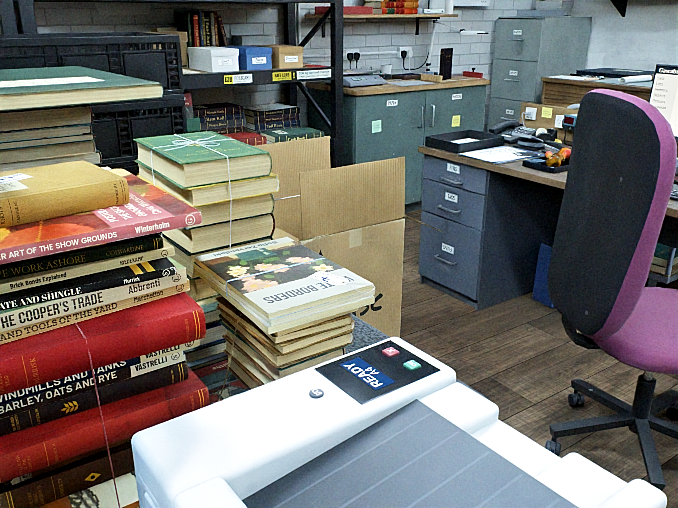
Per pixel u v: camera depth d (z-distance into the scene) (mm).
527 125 3464
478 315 3053
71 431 775
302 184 1846
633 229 1609
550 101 4785
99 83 1272
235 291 924
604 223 1728
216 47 3627
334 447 676
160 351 829
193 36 3702
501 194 2941
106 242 746
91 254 804
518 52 5124
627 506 559
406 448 665
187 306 830
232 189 1068
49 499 802
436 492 607
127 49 1767
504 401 2382
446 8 4671
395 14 4365
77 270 791
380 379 748
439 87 4333
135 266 827
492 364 2630
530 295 3269
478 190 2905
